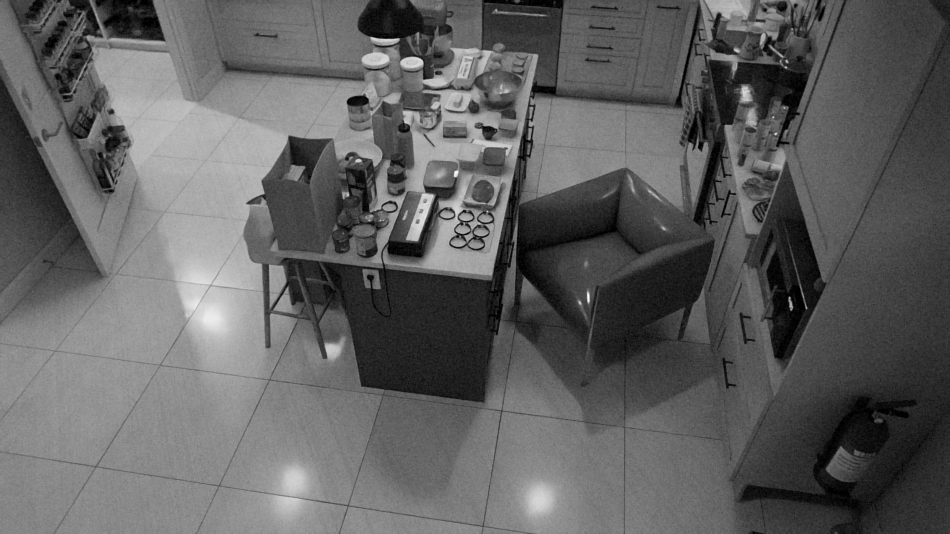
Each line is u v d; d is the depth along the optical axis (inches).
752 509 119.39
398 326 124.07
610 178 143.19
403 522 117.40
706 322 151.64
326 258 113.48
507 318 152.20
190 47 211.68
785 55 166.40
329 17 216.05
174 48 208.87
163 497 120.40
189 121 212.01
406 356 129.55
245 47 227.75
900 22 72.04
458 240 116.53
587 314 129.38
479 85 150.44
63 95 143.36
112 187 159.22
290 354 144.32
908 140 70.52
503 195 125.83
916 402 90.24
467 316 119.44
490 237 117.15
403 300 119.21
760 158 135.16
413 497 120.73
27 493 120.71
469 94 151.73
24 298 155.86
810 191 93.50
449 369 130.19
